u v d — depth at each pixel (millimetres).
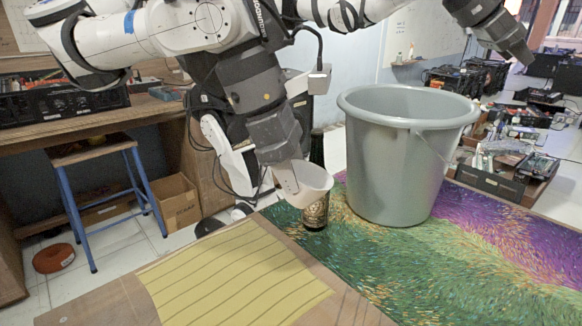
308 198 475
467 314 486
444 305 501
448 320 477
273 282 541
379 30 3626
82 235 1510
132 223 1978
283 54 2805
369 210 668
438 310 492
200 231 1420
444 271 565
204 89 963
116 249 1766
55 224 1747
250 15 394
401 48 4059
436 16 4376
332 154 2924
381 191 626
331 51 3208
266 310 490
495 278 552
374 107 765
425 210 656
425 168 582
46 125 1237
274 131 417
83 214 1829
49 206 1974
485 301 508
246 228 671
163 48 378
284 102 435
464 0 571
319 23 871
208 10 345
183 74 1936
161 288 527
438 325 469
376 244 628
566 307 499
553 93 4604
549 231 669
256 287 531
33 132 1195
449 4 593
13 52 1604
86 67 428
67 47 407
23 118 1213
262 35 391
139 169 1625
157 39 368
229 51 387
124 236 1866
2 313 1395
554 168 2355
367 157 609
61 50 418
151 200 1720
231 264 578
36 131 1200
